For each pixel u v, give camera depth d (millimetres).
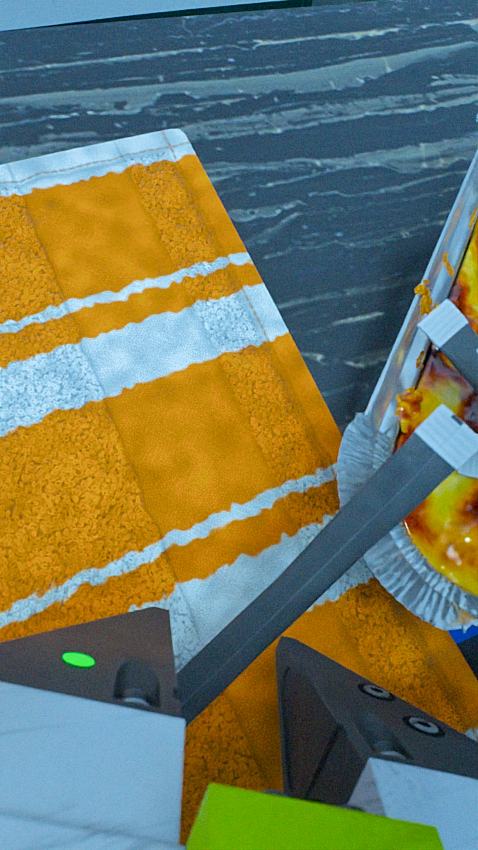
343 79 289
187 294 222
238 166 256
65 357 204
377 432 165
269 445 204
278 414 209
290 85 281
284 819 71
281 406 210
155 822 78
